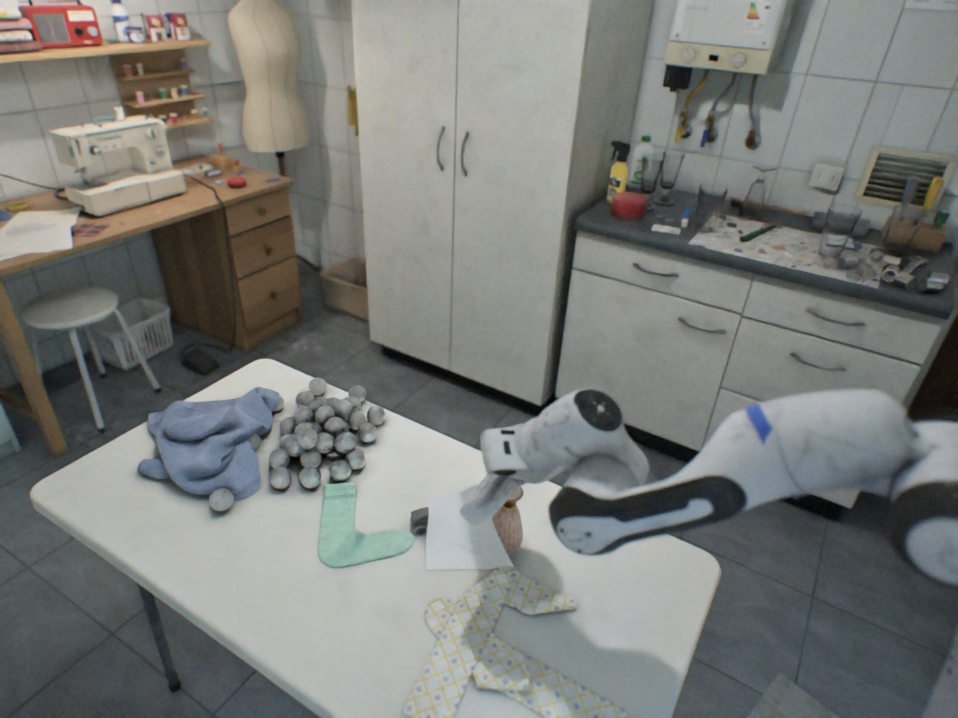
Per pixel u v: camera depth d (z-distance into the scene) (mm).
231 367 2938
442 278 2599
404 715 915
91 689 1677
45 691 1670
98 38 2475
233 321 2995
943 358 2442
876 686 1778
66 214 2412
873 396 671
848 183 2216
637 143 2530
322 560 1131
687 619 1067
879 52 2023
